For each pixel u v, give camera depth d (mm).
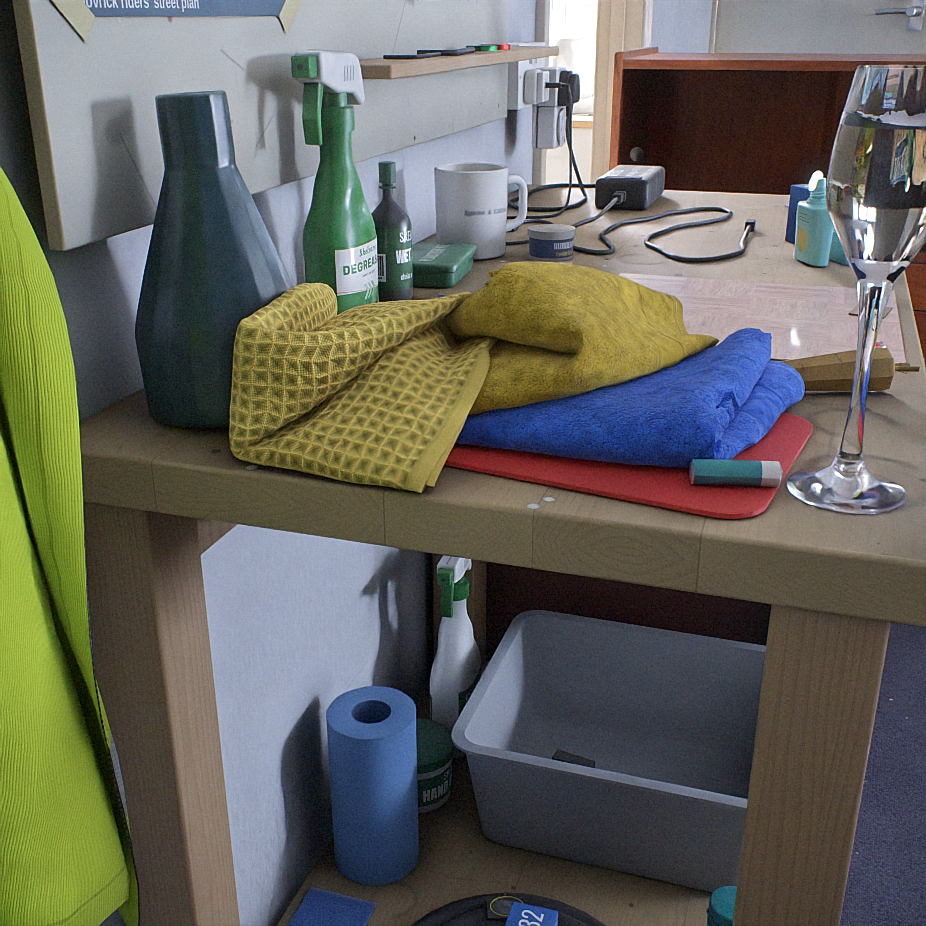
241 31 810
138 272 777
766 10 3766
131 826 806
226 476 648
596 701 1408
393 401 637
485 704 1243
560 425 640
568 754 1318
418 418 629
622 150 2157
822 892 633
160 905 828
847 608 553
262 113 854
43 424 496
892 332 912
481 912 1096
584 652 1396
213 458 664
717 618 1434
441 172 1168
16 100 641
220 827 842
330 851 1212
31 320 483
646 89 2320
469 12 1291
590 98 3290
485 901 1120
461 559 1287
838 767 600
